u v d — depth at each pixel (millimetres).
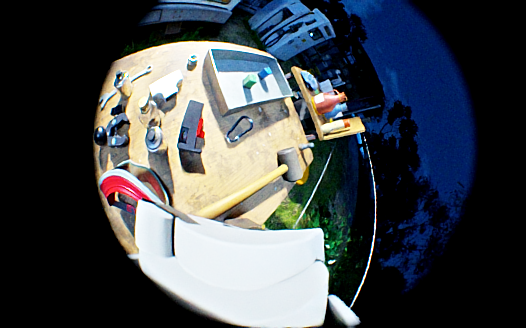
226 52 211
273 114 389
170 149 131
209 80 203
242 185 251
